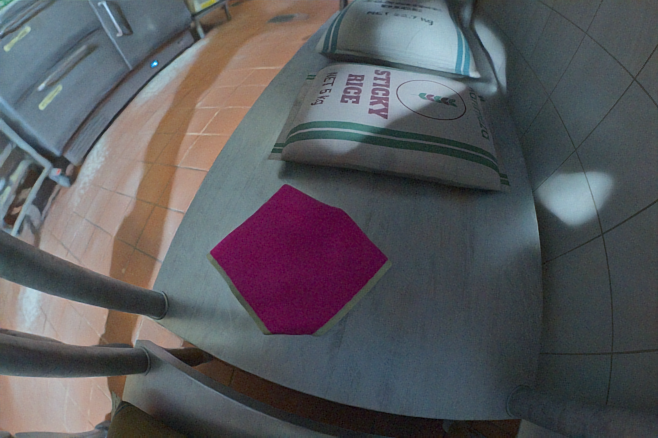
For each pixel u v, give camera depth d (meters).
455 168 0.299
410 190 0.344
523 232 0.298
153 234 0.571
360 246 0.299
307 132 0.326
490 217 0.315
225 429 0.206
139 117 0.895
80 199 0.686
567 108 0.254
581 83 0.209
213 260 0.303
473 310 0.259
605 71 0.152
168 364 0.244
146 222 0.594
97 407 0.326
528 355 0.218
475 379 0.218
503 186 0.308
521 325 0.239
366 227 0.322
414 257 0.298
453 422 0.299
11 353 0.058
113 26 0.639
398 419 0.348
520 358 0.220
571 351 0.181
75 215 0.647
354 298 0.278
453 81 0.360
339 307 0.275
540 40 0.299
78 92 0.624
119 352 0.201
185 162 0.688
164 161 0.704
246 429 0.208
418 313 0.265
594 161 0.201
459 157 0.292
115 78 0.804
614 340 0.121
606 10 0.108
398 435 0.332
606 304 0.150
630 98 0.120
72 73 0.549
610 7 0.098
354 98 0.340
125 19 0.682
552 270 0.271
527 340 0.229
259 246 0.306
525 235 0.296
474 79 0.488
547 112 0.314
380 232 0.317
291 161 0.358
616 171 0.160
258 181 0.371
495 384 0.211
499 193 0.332
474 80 0.486
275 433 0.206
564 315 0.218
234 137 0.427
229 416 0.215
